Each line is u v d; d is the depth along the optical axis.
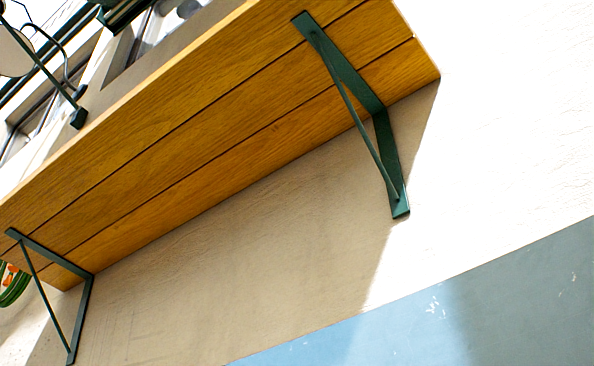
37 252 1.329
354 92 0.995
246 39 0.912
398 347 0.728
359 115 1.044
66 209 1.219
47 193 1.177
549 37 0.864
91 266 1.388
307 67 0.959
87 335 1.274
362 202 0.935
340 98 1.012
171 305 1.121
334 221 0.953
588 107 0.741
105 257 1.360
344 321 0.813
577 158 0.710
